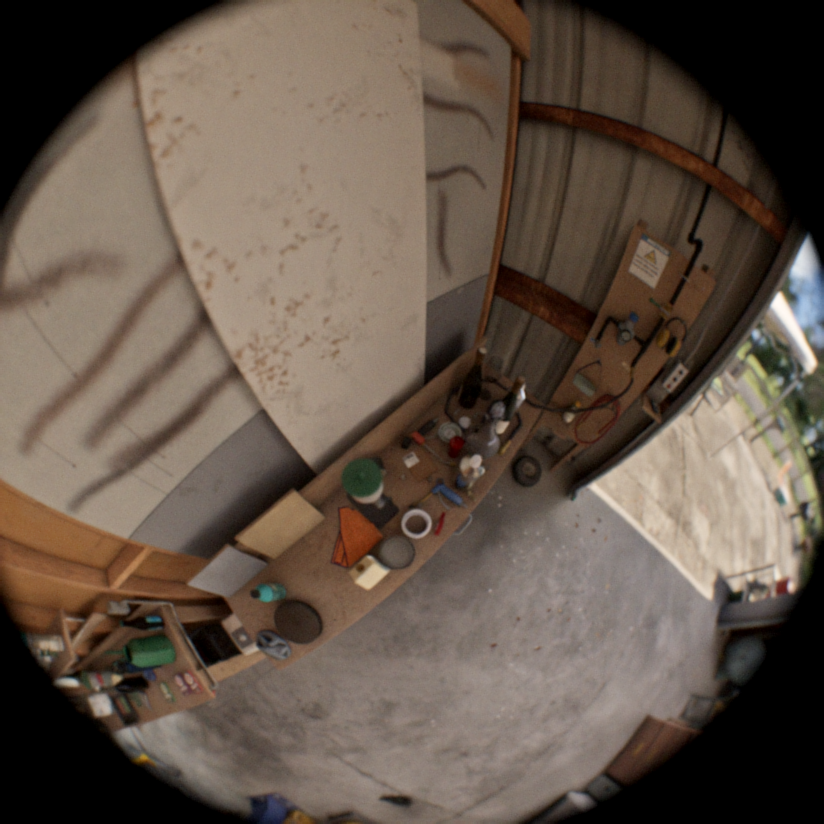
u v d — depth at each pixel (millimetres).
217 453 520
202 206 183
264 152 184
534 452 1886
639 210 420
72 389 128
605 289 842
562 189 657
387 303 646
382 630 1119
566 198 667
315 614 577
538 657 841
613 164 349
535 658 842
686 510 1194
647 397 785
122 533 283
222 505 616
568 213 722
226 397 470
